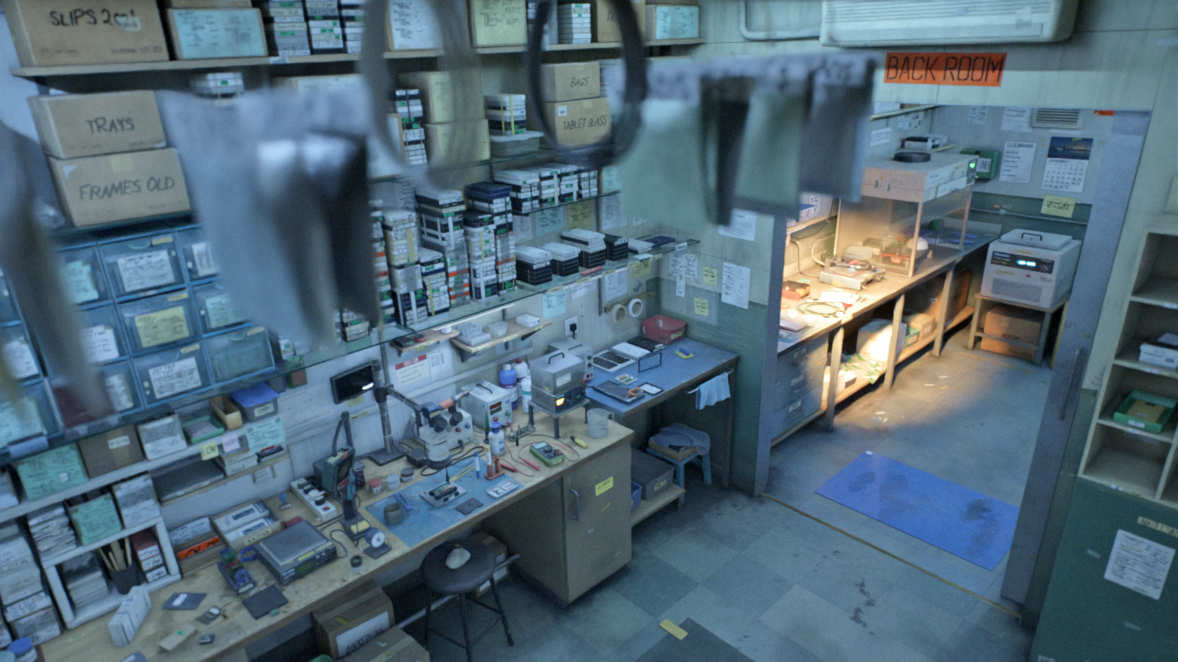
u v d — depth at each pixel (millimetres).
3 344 395
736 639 2984
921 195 4577
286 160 492
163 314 2073
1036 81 2421
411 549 2414
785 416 4137
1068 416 2747
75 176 1843
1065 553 2525
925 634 2972
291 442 2721
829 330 4079
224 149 461
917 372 5233
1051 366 5209
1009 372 5178
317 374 2736
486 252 2835
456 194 2710
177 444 2194
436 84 2478
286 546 2341
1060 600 2583
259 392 2399
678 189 765
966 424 4525
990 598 3145
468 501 2643
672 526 3689
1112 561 2419
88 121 1835
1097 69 2292
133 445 2129
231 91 2074
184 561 2327
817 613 3101
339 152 526
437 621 3139
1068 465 2687
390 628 2920
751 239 3442
